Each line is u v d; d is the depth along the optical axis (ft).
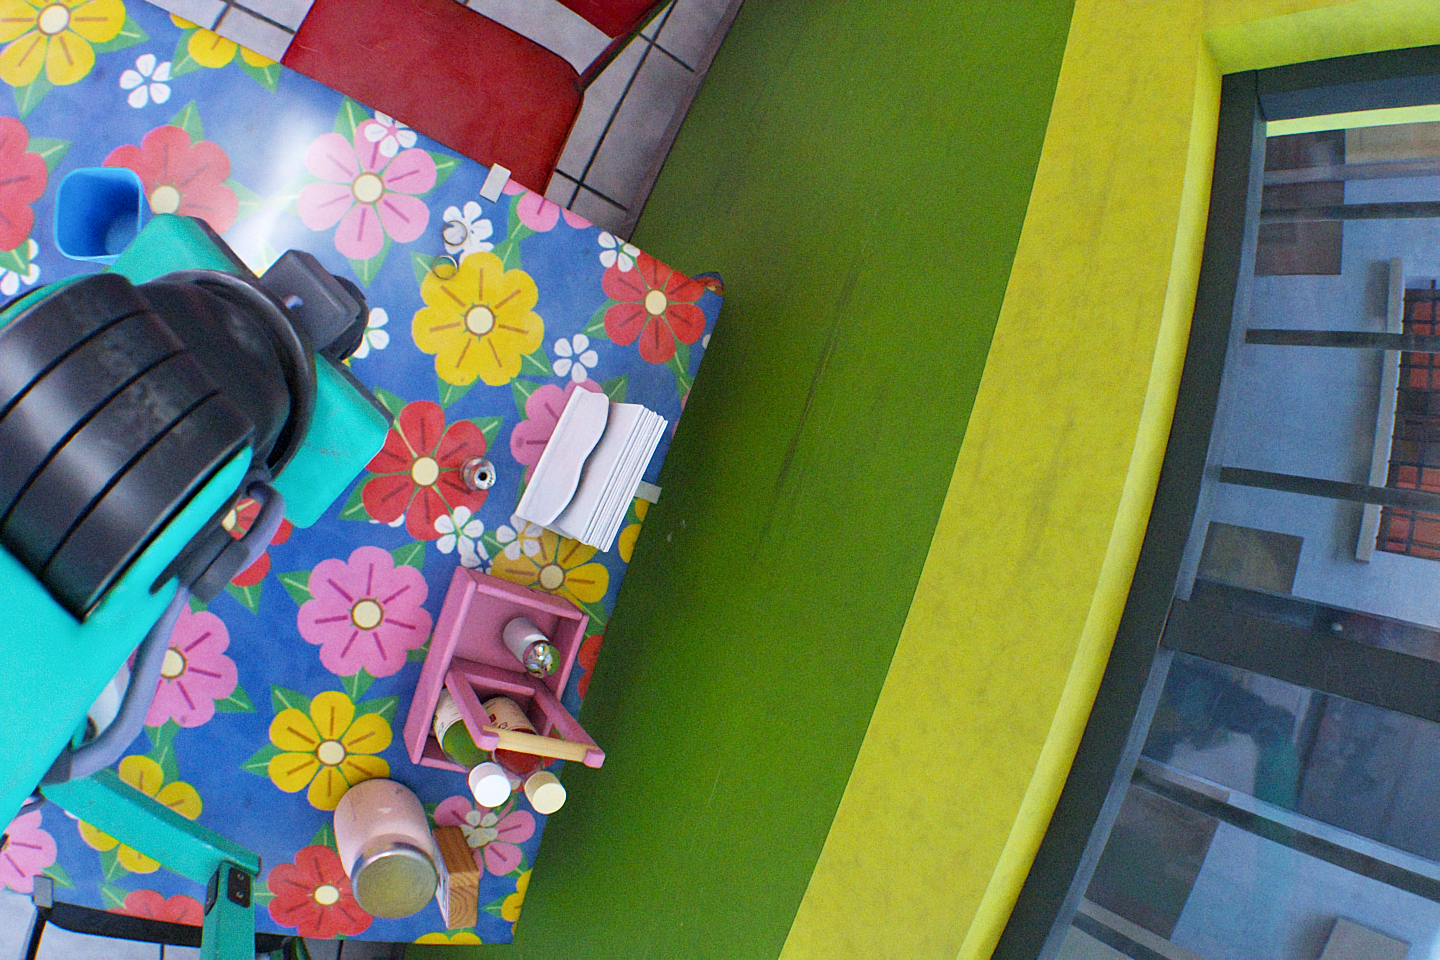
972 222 2.035
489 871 2.137
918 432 1.945
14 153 1.029
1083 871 1.398
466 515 1.983
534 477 2.085
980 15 2.337
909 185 2.333
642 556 2.906
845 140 2.766
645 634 2.697
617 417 1.929
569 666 2.042
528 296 2.005
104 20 1.093
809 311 2.546
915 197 2.286
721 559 2.466
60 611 0.267
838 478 2.138
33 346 0.239
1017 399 1.721
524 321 2.010
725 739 2.143
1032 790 1.379
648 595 2.770
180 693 1.488
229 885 1.269
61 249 0.985
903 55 2.654
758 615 2.217
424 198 1.760
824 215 2.689
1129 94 1.696
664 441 2.370
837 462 2.164
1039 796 1.407
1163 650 1.444
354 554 1.784
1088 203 1.716
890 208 2.374
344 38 2.199
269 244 1.518
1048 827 1.463
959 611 1.657
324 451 0.662
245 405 0.431
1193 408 1.518
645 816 2.329
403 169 1.706
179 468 0.305
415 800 1.866
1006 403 1.744
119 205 1.203
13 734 0.225
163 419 0.302
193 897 1.501
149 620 0.325
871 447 2.071
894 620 1.797
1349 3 1.203
